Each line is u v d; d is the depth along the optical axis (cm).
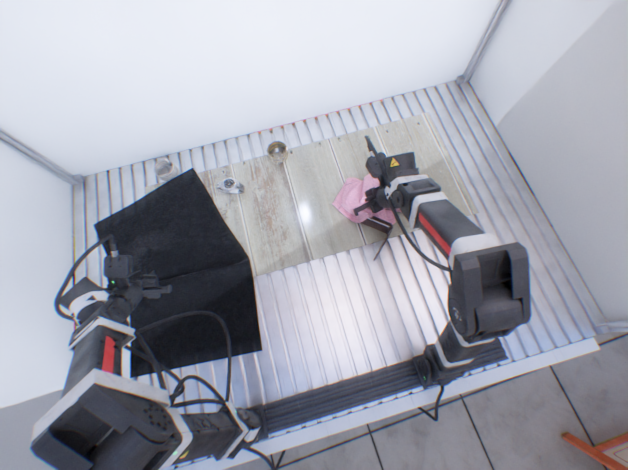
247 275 84.2
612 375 144.9
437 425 141.0
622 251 69.0
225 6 63.7
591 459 134.6
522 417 140.8
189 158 97.9
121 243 88.9
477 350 50.5
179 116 86.1
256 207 91.3
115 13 59.5
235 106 88.3
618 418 139.2
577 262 81.3
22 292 70.4
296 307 81.5
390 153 95.6
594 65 64.1
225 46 71.4
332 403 72.0
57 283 80.7
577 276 81.3
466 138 96.4
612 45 59.9
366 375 73.6
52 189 88.0
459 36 87.5
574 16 65.3
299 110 96.8
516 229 86.1
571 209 78.7
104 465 35.6
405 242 86.1
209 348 78.6
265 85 84.5
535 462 135.1
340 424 72.6
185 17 63.5
